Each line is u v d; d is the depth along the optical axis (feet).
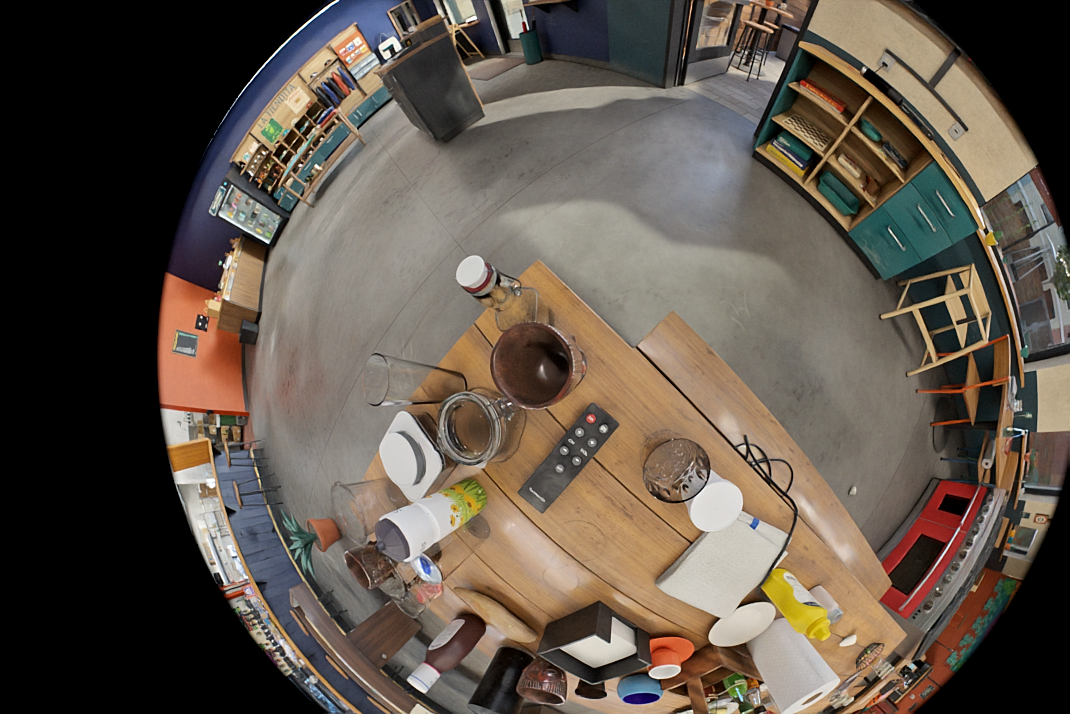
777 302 3.879
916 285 3.517
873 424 3.520
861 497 3.310
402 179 4.603
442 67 2.577
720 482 0.949
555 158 4.399
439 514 0.814
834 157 2.952
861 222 3.255
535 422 1.267
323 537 2.539
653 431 1.253
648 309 3.884
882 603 1.679
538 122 4.655
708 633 1.034
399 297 4.032
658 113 4.630
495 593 1.105
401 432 1.103
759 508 1.176
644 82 4.940
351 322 4.006
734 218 4.116
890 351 3.715
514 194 4.273
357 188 4.787
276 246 5.083
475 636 0.872
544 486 1.151
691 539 1.163
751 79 5.182
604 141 4.455
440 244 4.165
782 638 0.813
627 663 0.836
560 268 4.005
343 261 4.296
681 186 4.227
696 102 4.746
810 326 3.814
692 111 4.660
